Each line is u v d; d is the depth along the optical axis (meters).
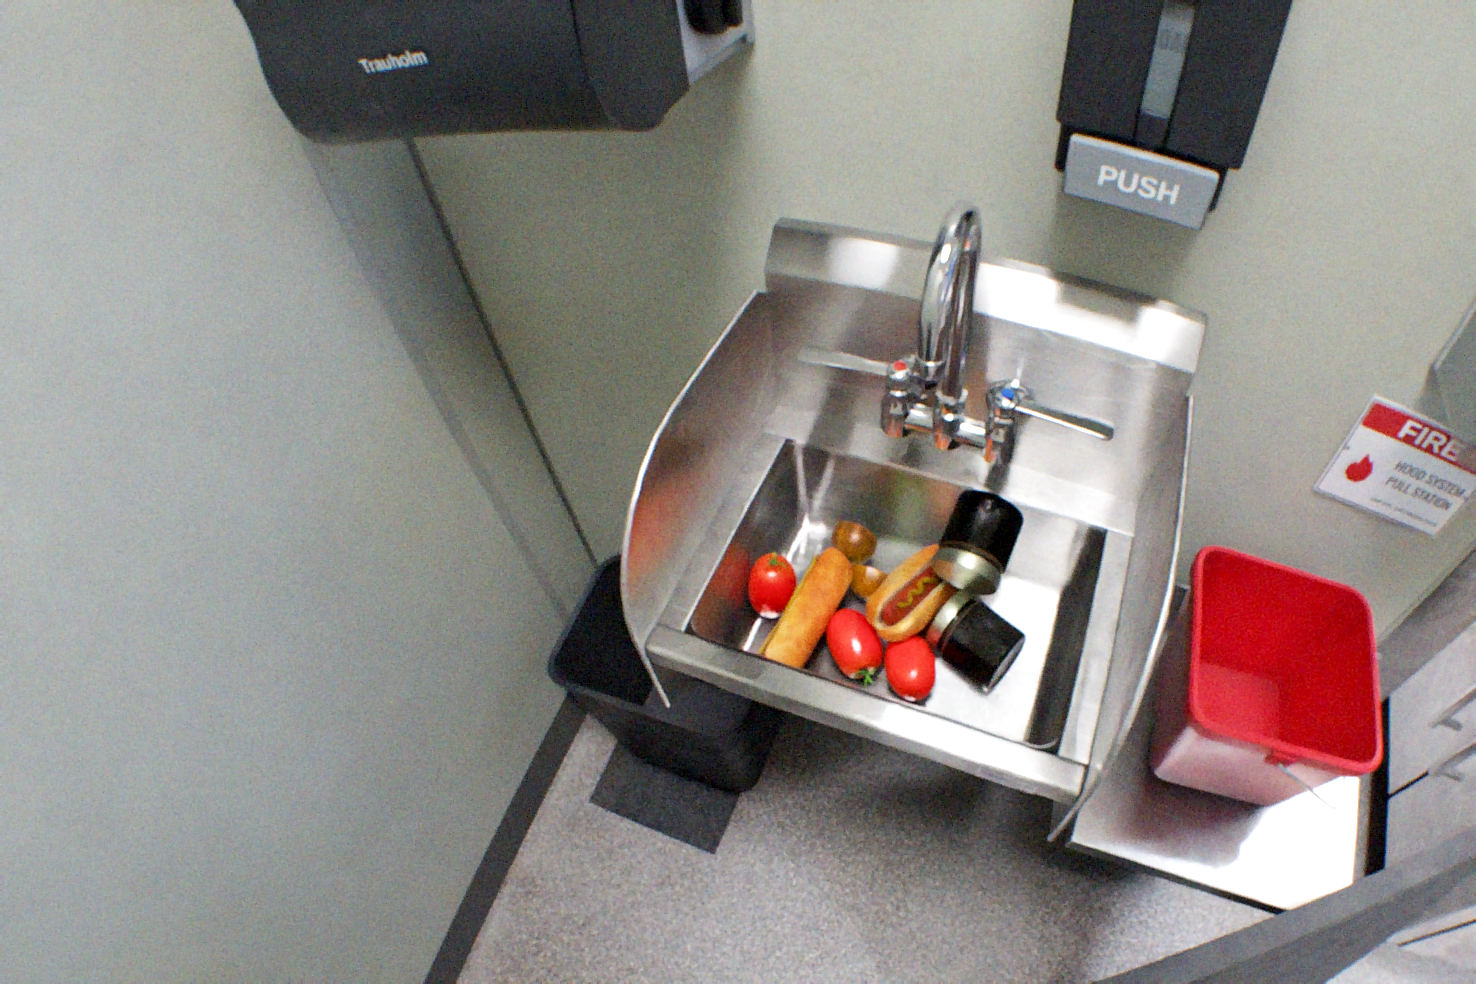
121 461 0.519
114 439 0.505
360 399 0.790
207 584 0.659
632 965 1.379
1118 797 0.818
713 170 0.645
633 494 0.594
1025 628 0.833
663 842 1.490
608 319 0.874
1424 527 0.647
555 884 1.456
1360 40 0.339
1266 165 0.451
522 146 0.674
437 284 0.838
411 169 0.719
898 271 0.642
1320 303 0.524
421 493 0.949
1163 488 0.624
